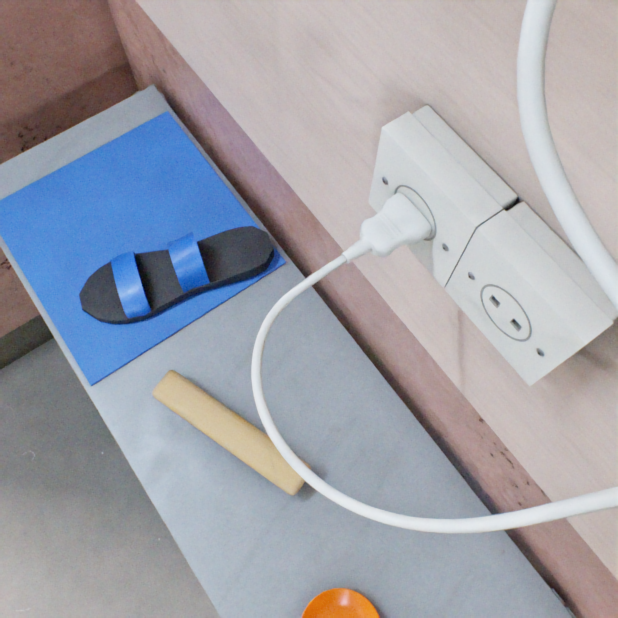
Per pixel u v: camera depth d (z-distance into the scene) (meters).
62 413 1.554
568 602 0.692
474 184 0.356
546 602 0.672
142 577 1.409
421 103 0.388
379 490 0.716
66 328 0.788
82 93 1.059
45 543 1.435
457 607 0.669
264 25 0.519
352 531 0.699
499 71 0.313
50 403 1.563
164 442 0.736
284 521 0.703
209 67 0.706
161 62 0.878
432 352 0.614
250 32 0.552
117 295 0.790
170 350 0.781
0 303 1.379
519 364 0.393
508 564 0.686
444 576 0.681
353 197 0.564
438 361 0.614
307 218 0.712
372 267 0.623
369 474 0.723
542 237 0.344
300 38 0.477
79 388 1.579
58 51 0.966
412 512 0.707
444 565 0.686
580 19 0.256
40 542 1.436
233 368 0.772
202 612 1.382
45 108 1.036
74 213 0.853
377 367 0.815
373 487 0.718
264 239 0.814
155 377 0.767
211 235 0.841
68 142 0.904
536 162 0.136
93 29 0.973
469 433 0.656
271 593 0.674
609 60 0.255
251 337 0.788
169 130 0.909
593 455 0.454
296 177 0.665
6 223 0.846
